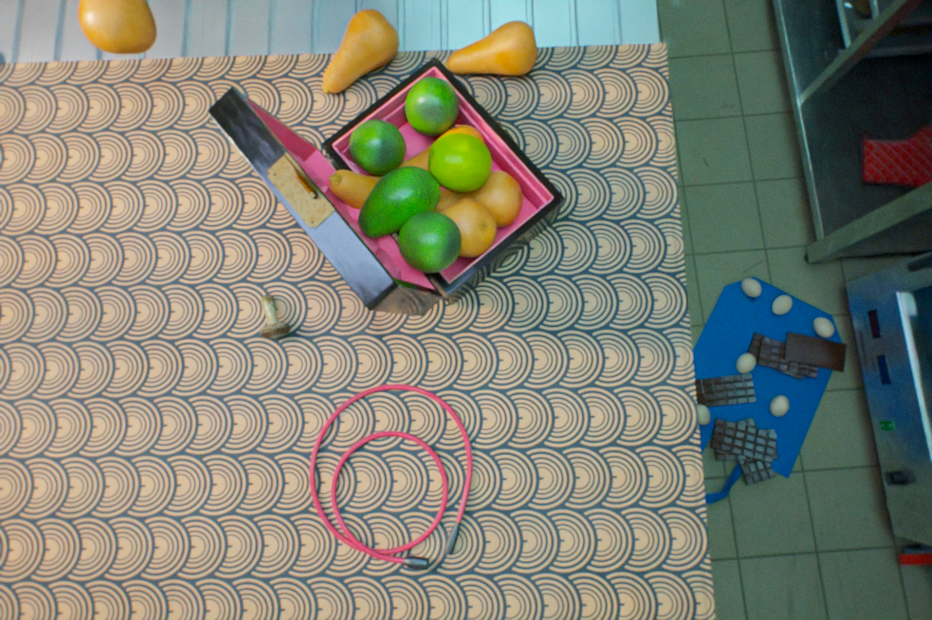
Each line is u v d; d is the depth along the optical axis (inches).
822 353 62.76
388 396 28.97
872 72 64.55
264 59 32.29
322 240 20.35
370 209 25.25
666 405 28.63
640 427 28.47
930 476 51.03
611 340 29.23
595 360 29.08
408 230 23.84
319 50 32.35
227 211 30.80
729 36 70.81
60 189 31.19
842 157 62.91
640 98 31.46
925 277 49.85
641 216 30.32
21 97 32.17
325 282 30.03
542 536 27.69
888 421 56.03
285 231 30.55
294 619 27.27
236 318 29.79
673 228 30.17
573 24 32.85
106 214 30.90
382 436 28.44
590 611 27.08
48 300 30.15
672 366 28.95
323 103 31.76
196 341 29.63
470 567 27.51
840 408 62.97
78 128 31.79
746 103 69.27
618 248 30.05
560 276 29.85
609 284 29.73
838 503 61.30
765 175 67.68
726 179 67.69
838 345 62.92
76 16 33.01
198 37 32.64
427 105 27.19
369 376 29.15
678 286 29.64
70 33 32.83
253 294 30.00
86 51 32.62
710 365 63.64
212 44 32.54
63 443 28.87
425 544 27.73
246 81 32.08
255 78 32.10
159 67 32.33
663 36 70.98
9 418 29.14
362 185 26.32
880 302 56.18
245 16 32.81
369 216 25.29
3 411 29.20
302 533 27.92
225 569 27.71
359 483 28.27
